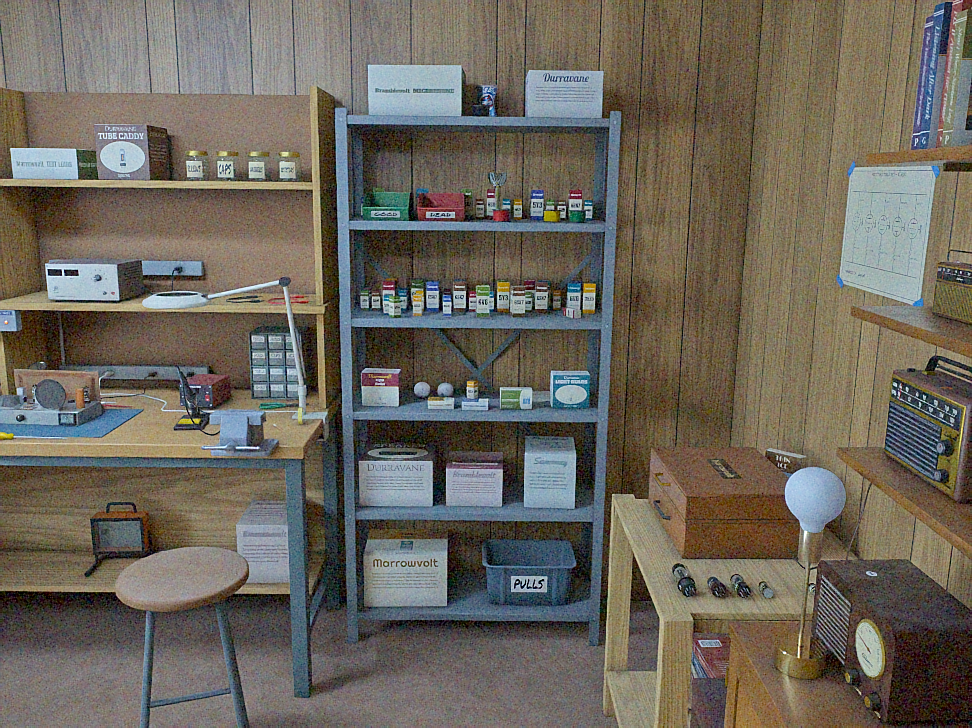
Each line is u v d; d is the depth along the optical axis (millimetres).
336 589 3241
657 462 2330
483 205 2949
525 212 3061
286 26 2930
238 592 2962
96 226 3045
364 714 2621
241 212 3035
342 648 2993
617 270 3105
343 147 2670
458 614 3006
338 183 2693
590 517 2931
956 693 1387
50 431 2580
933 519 1299
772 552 2077
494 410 2896
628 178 3037
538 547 3247
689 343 3161
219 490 3201
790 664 1540
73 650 2960
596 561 2960
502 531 3315
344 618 3200
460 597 3123
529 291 2980
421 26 2930
